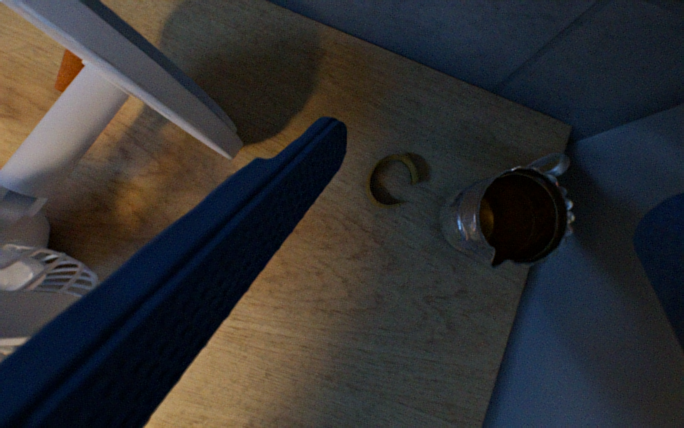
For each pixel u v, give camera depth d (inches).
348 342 10.13
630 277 8.83
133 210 9.96
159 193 10.06
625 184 10.06
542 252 7.86
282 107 10.56
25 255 6.28
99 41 4.24
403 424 10.06
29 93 10.00
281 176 2.91
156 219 9.99
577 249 10.99
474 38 9.67
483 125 11.04
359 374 10.08
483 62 10.54
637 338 8.09
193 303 2.10
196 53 10.49
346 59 10.86
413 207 10.63
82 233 9.79
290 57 10.72
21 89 9.99
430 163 10.79
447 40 10.17
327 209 10.41
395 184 10.64
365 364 10.12
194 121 5.68
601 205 10.67
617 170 10.55
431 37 10.30
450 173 10.82
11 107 9.93
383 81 10.89
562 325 10.46
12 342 5.06
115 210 9.92
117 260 9.81
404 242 10.51
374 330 10.22
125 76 4.55
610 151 11.13
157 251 2.13
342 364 10.06
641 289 8.43
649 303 8.11
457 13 9.00
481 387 10.33
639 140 10.15
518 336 12.25
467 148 10.93
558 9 7.77
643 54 8.11
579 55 8.86
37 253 7.74
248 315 9.97
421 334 10.32
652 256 2.95
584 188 11.69
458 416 10.21
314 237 10.31
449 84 11.06
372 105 10.80
